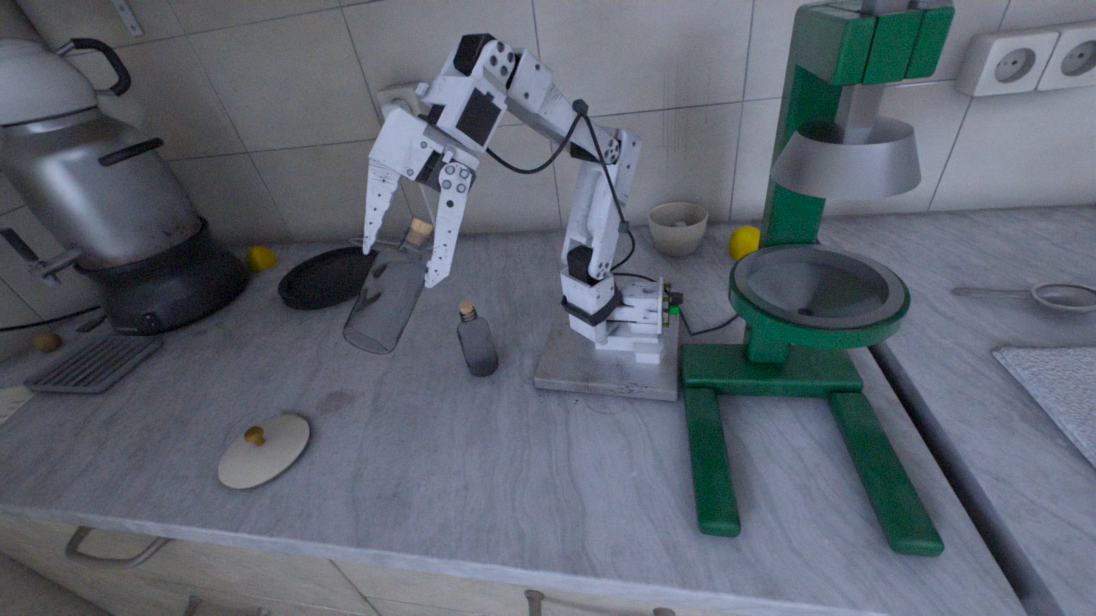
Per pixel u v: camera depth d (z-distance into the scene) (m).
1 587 0.737
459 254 0.824
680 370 0.515
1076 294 0.524
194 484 0.481
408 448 0.479
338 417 0.531
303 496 0.449
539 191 0.808
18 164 0.592
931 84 0.614
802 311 0.357
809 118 0.321
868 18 0.221
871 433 0.394
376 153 0.292
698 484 0.379
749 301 0.326
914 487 0.372
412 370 0.581
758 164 0.716
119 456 0.530
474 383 0.545
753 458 0.414
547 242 0.813
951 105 0.624
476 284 0.730
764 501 0.380
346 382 0.580
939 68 0.602
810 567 0.336
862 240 0.676
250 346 0.678
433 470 0.452
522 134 0.751
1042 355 0.448
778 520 0.366
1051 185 0.662
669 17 0.619
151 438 0.547
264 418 0.548
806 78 0.307
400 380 0.568
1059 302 0.517
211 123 0.839
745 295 0.329
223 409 0.571
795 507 0.373
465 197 0.306
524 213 0.840
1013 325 0.499
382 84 0.741
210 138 0.859
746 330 0.465
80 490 0.496
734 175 0.733
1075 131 0.618
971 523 0.345
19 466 0.540
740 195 0.750
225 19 0.722
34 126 0.595
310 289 0.763
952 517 0.350
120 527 0.471
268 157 0.862
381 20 0.684
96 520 0.471
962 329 0.505
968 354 0.475
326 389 0.575
